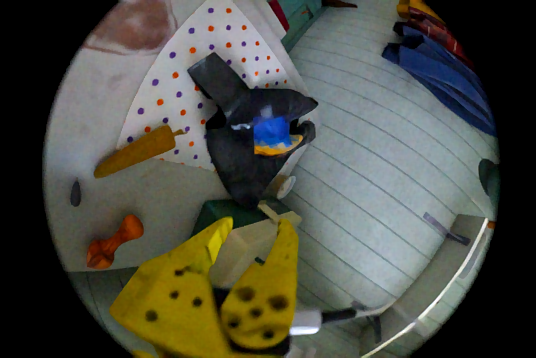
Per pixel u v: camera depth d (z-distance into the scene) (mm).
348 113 562
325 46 636
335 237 528
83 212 114
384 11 474
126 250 201
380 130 499
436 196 370
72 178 90
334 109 589
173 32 111
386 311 357
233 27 156
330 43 625
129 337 112
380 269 428
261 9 172
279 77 278
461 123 316
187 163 237
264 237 310
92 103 85
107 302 143
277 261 69
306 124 399
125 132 136
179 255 66
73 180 92
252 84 245
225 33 155
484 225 146
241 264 292
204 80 161
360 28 552
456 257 210
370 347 245
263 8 173
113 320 118
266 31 194
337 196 547
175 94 163
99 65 70
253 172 393
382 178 481
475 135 273
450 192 338
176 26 108
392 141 475
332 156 574
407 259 386
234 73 173
